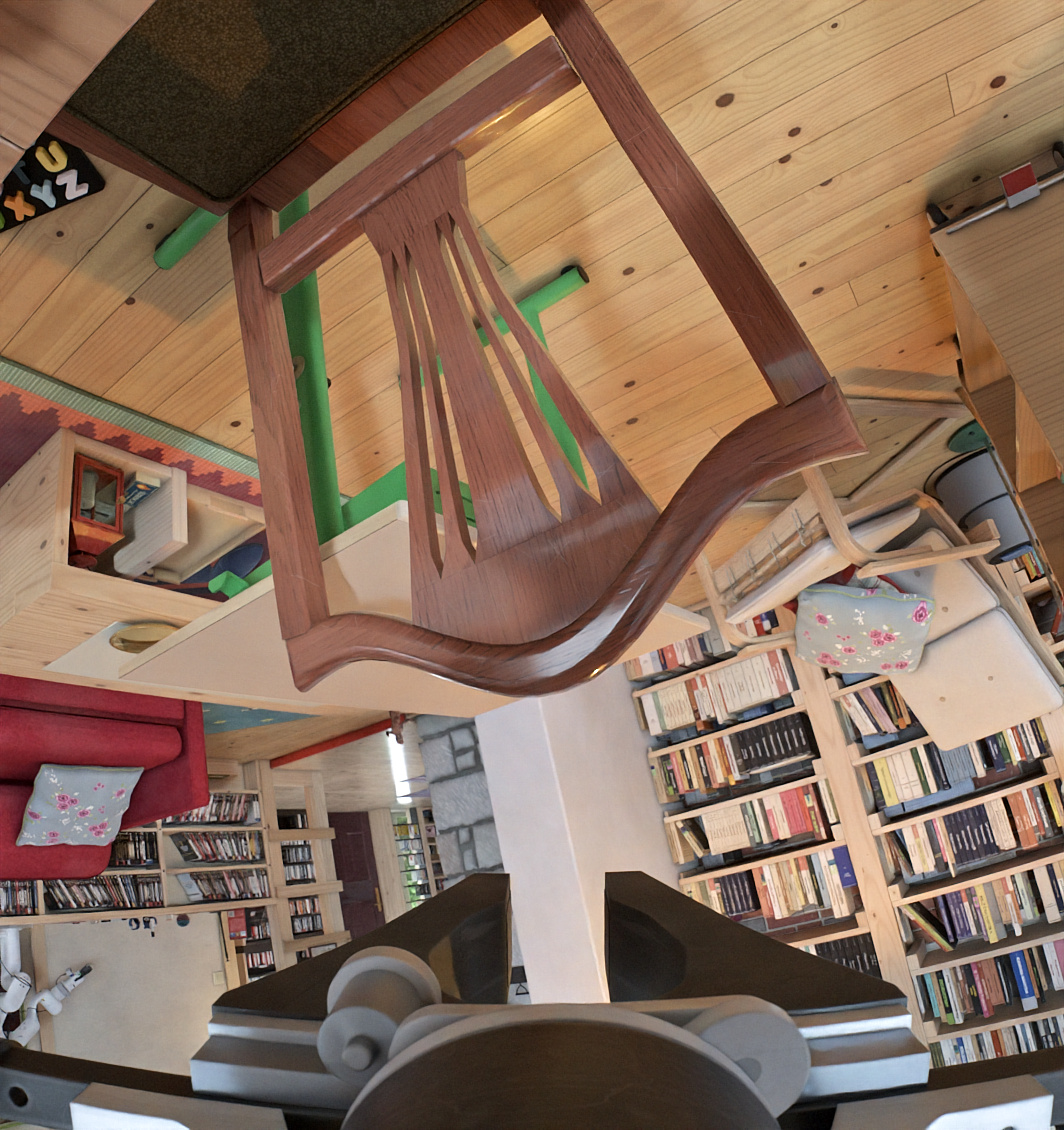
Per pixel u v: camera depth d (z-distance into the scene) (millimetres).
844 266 1635
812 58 1123
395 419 1860
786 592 2189
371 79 600
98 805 2692
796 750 3269
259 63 560
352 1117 75
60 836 2652
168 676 933
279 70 570
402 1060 79
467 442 541
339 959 128
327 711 2628
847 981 110
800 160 1331
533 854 2969
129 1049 4051
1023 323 1276
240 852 4602
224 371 1569
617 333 1724
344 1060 87
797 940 3066
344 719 4416
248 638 867
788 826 3201
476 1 551
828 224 1502
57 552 1469
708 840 3378
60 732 2433
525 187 1296
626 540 473
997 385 1890
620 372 1866
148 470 1763
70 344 1385
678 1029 80
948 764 2903
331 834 5230
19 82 270
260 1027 103
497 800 3120
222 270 1321
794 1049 81
